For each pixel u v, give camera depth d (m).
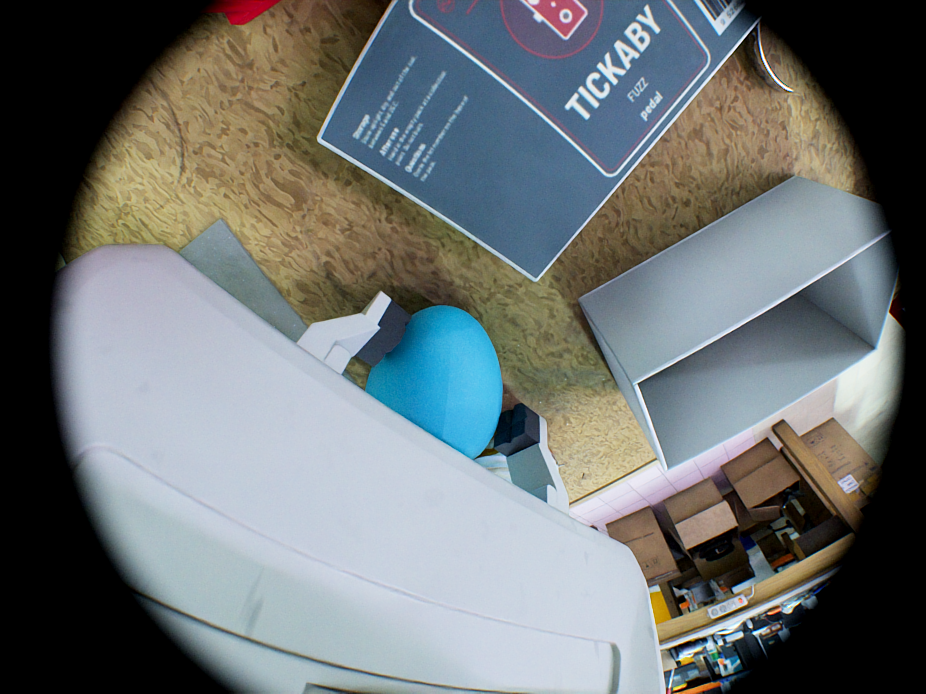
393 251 0.137
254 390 0.059
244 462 0.052
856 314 0.126
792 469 1.603
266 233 0.126
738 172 0.127
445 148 0.092
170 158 0.103
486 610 0.068
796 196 0.119
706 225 0.141
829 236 0.098
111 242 0.117
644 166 0.125
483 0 0.070
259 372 0.062
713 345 0.180
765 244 0.114
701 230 0.141
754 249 0.116
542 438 0.138
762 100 0.109
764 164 0.125
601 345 0.161
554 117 0.089
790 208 0.117
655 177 0.127
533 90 0.084
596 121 0.090
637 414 0.152
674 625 1.477
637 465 0.255
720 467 1.947
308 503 0.056
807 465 1.487
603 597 0.096
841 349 0.132
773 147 0.120
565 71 0.082
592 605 0.091
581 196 0.103
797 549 1.446
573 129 0.091
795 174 0.128
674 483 1.971
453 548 0.072
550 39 0.077
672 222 0.140
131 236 0.117
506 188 0.100
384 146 0.090
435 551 0.068
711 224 0.140
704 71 0.082
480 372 0.121
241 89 0.095
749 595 1.336
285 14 0.084
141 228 0.116
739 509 2.104
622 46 0.078
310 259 0.135
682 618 1.475
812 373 0.135
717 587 3.942
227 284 0.137
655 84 0.084
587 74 0.082
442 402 0.116
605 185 0.102
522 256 0.114
